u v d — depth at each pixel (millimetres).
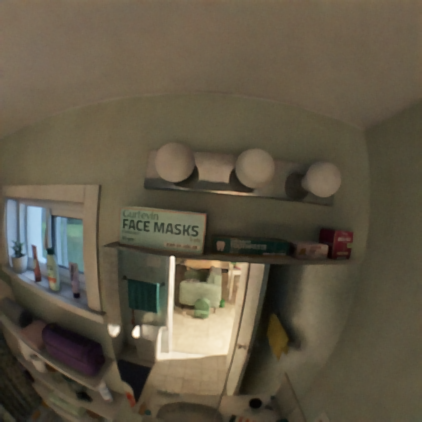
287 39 195
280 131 418
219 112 425
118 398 439
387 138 296
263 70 306
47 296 441
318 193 313
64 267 554
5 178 477
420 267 177
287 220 424
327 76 256
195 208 435
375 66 146
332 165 285
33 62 171
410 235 229
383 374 152
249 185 319
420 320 125
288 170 386
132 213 340
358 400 170
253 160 290
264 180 299
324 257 340
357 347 313
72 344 364
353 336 354
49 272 469
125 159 441
